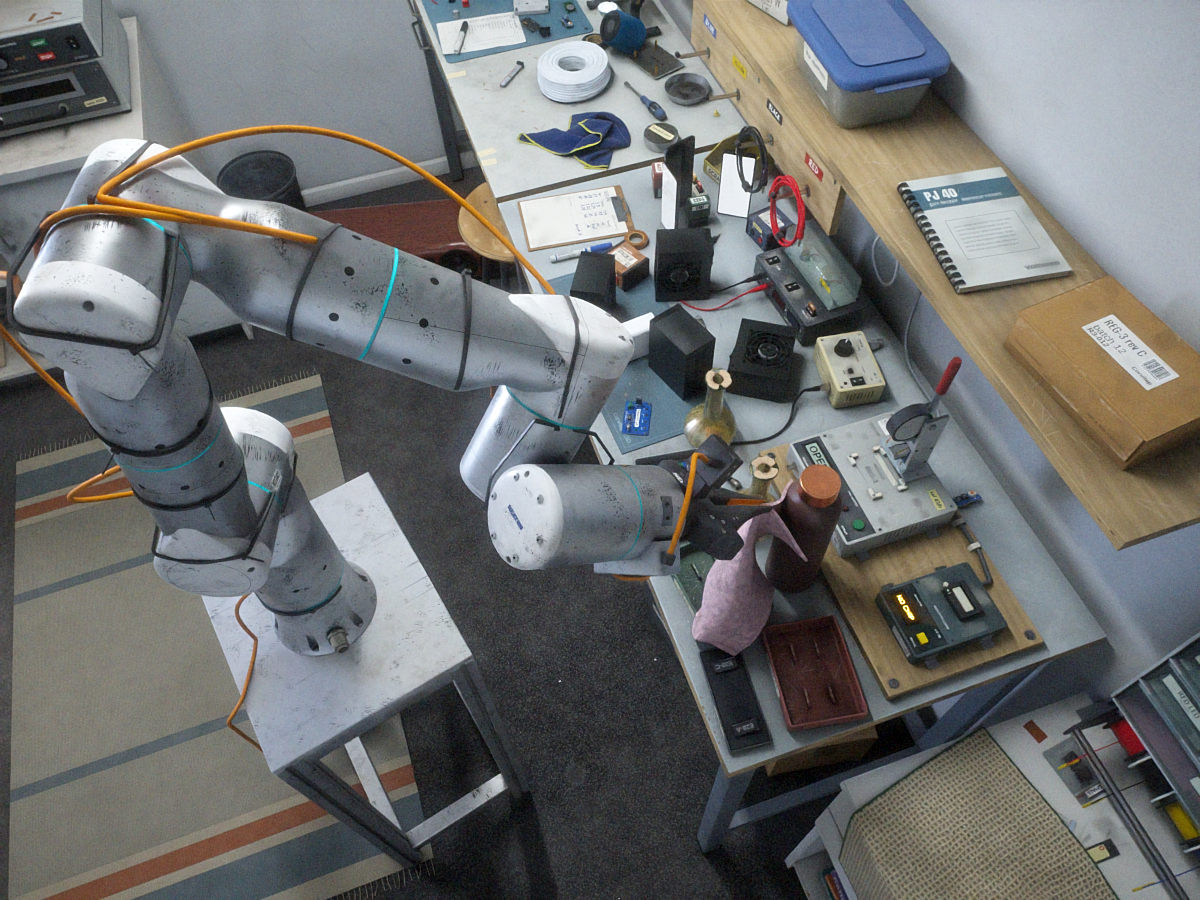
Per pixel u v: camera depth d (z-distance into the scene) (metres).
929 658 1.233
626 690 2.148
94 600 2.335
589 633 2.234
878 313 1.633
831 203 1.292
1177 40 0.917
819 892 1.806
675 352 1.457
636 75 2.080
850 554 1.332
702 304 1.663
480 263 2.868
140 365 0.652
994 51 1.179
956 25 1.236
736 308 1.654
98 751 2.109
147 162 0.668
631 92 2.044
